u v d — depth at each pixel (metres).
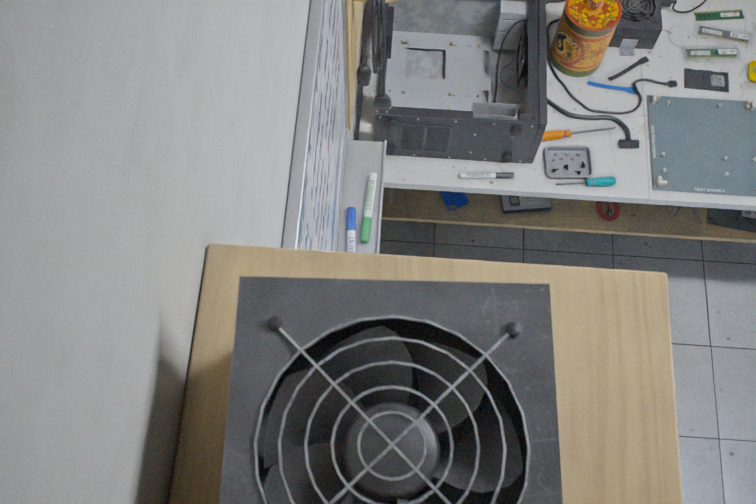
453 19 2.290
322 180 1.150
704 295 2.883
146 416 0.393
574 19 2.152
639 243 2.955
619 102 2.290
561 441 0.453
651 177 2.203
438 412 0.371
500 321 0.388
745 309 2.864
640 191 2.188
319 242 1.169
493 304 0.391
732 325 2.842
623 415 0.459
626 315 0.480
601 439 0.454
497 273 0.490
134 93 0.343
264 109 0.684
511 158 2.181
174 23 0.396
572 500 0.441
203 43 0.457
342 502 0.365
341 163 1.554
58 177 0.270
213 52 0.483
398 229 2.971
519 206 2.639
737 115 2.270
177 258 0.431
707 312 2.861
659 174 2.201
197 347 0.472
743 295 2.883
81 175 0.290
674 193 2.186
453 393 0.392
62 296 0.280
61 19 0.264
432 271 0.490
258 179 0.677
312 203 1.024
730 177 2.198
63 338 0.284
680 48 2.358
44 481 0.275
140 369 0.378
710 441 2.694
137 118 0.349
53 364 0.276
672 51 2.354
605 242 2.956
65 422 0.290
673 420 0.458
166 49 0.386
